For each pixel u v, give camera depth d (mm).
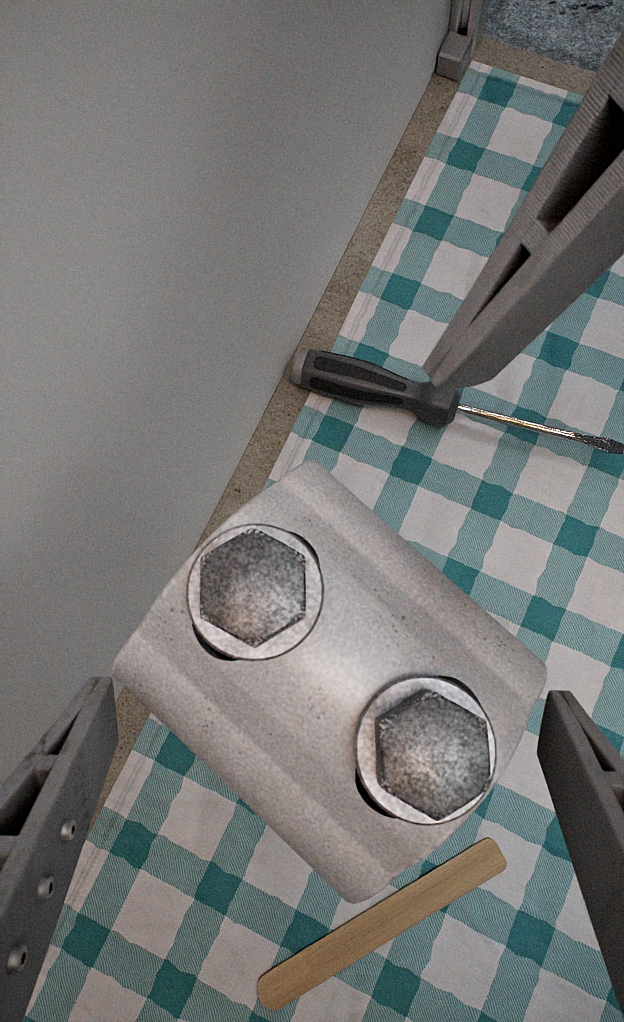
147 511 371
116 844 431
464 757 110
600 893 110
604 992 400
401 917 411
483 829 421
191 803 434
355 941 410
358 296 500
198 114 267
